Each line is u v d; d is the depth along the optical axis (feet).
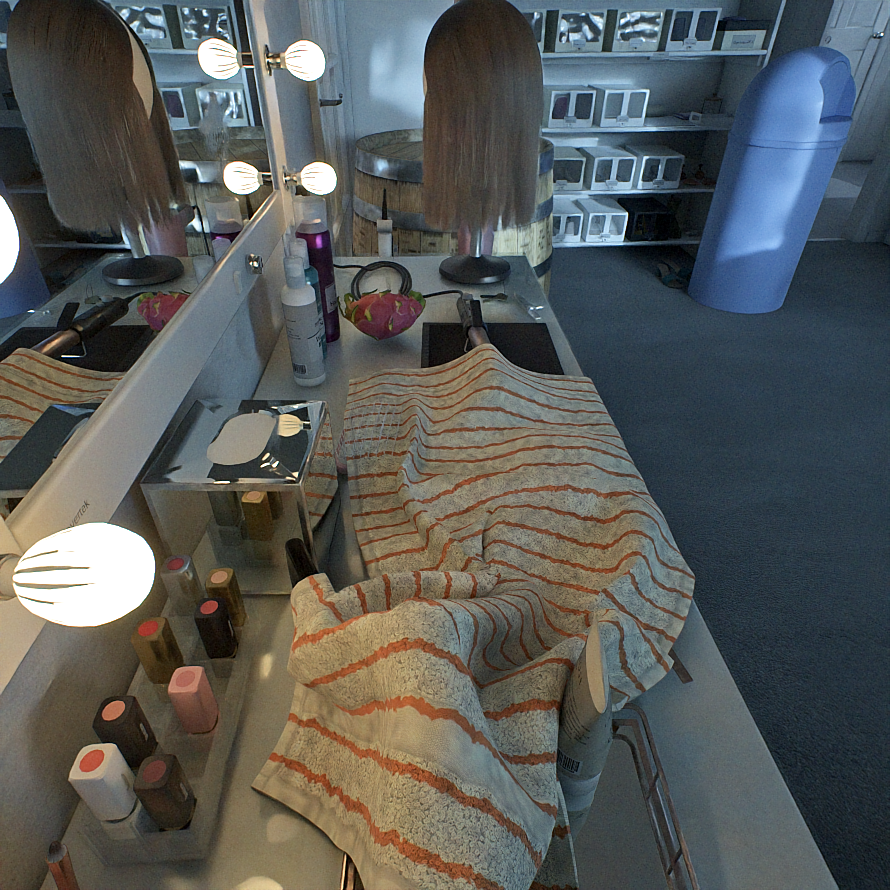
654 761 1.255
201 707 1.251
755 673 4.321
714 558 5.231
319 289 2.754
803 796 3.656
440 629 1.019
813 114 7.962
